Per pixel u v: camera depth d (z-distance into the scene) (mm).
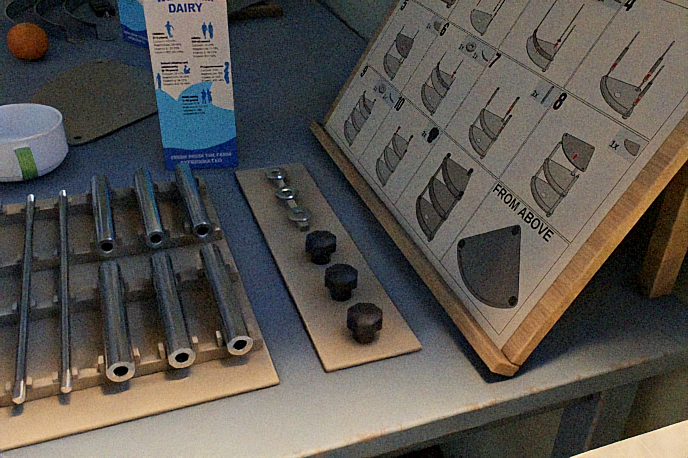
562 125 523
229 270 580
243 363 506
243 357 511
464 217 580
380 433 460
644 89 473
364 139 750
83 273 595
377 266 622
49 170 739
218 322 544
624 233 460
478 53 635
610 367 517
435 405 481
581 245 475
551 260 491
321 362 512
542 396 502
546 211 509
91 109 902
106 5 1298
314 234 607
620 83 491
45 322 540
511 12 614
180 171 695
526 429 927
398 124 705
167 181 739
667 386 656
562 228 492
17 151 690
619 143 475
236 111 917
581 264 470
